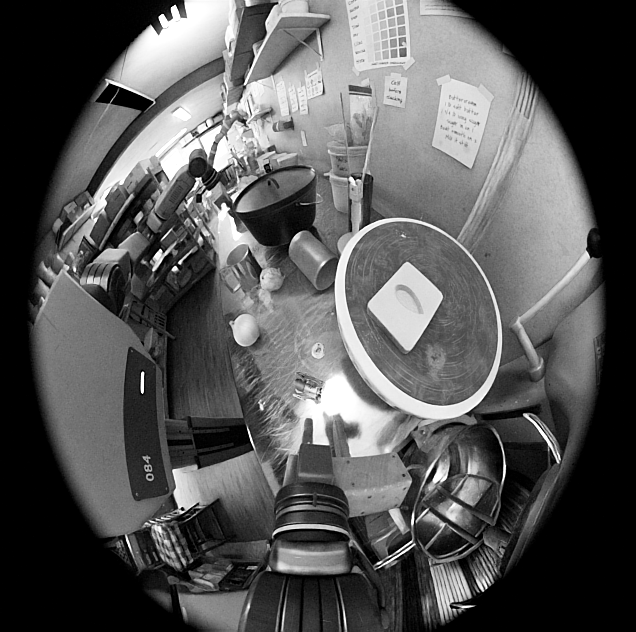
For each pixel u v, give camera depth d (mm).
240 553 517
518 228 145
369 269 246
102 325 85
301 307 442
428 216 442
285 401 339
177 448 252
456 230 356
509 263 206
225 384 1321
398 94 235
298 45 265
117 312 144
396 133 353
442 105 158
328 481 90
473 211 196
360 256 261
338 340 383
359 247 271
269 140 1487
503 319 270
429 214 434
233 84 870
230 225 774
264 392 355
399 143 371
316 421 310
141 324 1419
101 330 82
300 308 441
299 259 422
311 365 368
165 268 1590
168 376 1459
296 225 461
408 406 153
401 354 181
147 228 285
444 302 196
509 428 146
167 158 2528
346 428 293
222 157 3817
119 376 99
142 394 135
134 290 1389
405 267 222
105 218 544
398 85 210
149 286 1536
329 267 395
